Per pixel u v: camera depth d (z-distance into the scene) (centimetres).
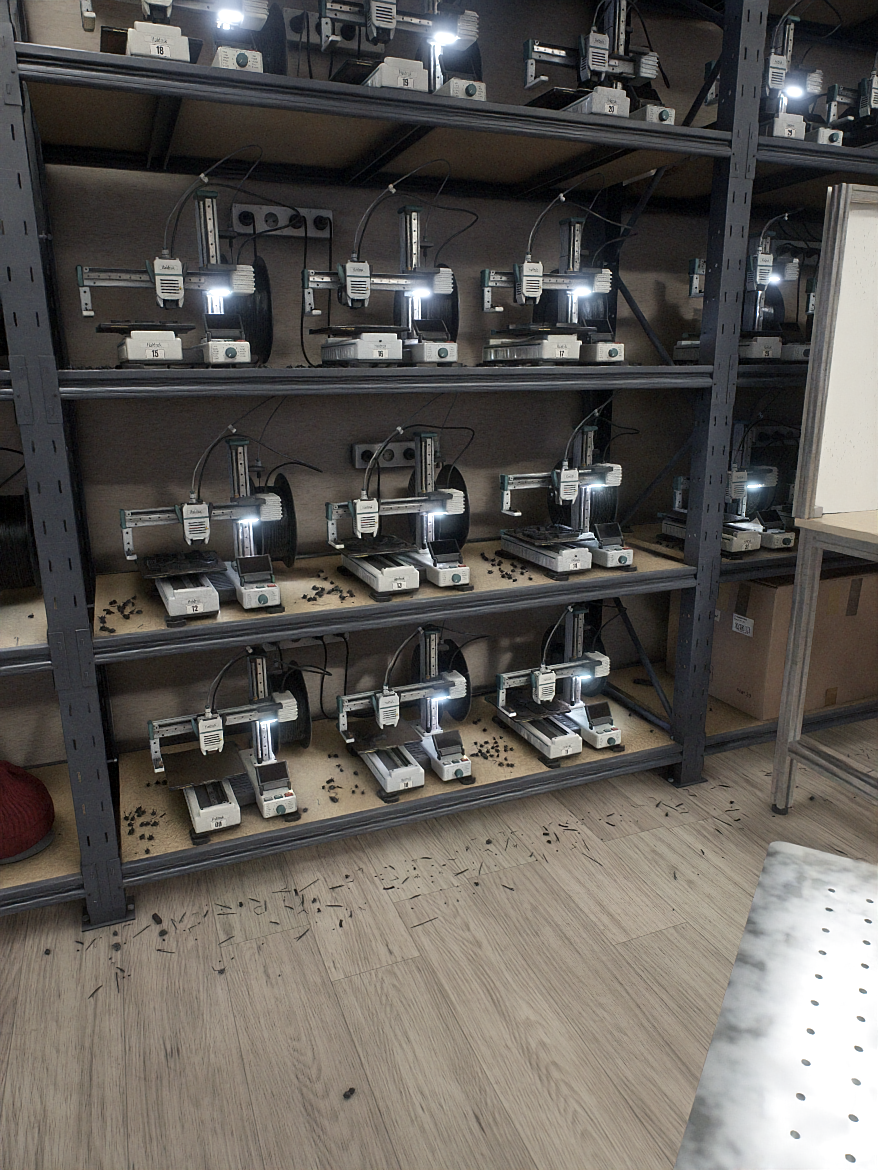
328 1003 151.4
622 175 217.2
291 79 147.8
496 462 254.5
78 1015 149.1
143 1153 122.6
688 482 229.6
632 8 235.5
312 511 235.7
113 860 170.9
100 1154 122.5
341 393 165.4
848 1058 44.5
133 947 166.7
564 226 202.7
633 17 236.3
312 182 207.8
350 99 153.0
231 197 207.4
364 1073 136.2
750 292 220.2
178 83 141.2
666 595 293.7
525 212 238.2
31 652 154.7
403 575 185.8
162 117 164.0
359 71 167.0
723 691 255.6
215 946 166.8
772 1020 47.1
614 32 193.4
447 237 231.2
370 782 207.4
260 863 195.0
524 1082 134.2
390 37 167.0
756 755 247.2
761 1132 40.2
